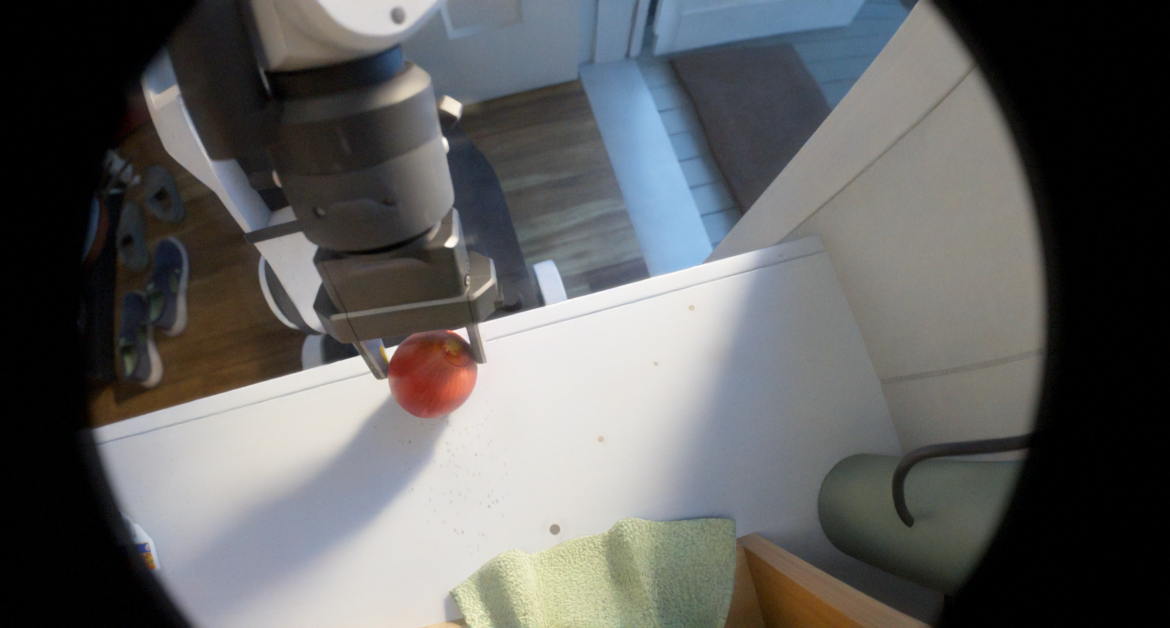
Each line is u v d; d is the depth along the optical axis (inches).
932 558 8.41
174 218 44.01
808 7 46.98
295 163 6.93
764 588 11.70
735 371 14.87
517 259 36.77
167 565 13.08
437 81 43.48
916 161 10.88
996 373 9.76
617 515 13.76
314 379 14.88
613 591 12.39
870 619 6.92
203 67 5.25
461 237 10.40
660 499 13.87
